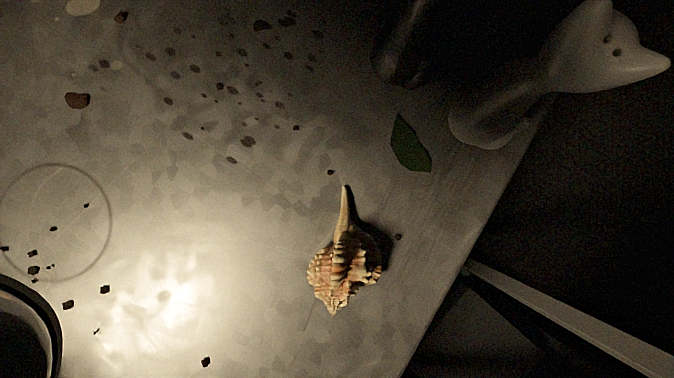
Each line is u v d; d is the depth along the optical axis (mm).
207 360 203
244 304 205
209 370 204
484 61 208
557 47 111
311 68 209
